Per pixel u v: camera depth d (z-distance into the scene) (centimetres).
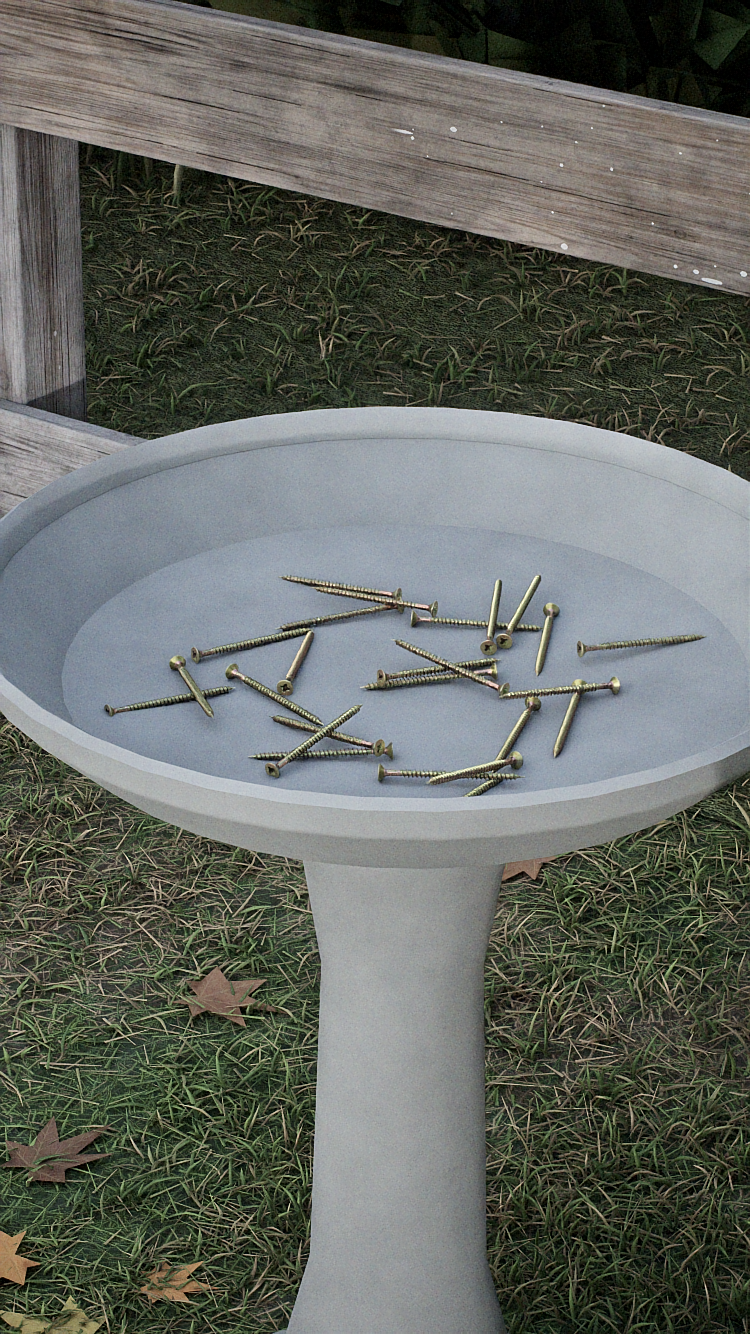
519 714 190.2
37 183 319.4
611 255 280.5
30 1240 245.4
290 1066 265.3
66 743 175.5
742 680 192.7
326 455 211.5
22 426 324.6
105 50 301.3
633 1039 269.4
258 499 209.4
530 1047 268.1
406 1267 206.0
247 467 209.9
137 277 413.1
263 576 204.6
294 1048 268.2
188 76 297.4
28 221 319.7
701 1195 249.6
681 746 186.2
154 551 204.9
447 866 175.8
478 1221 208.2
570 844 175.5
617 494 208.0
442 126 284.7
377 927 194.8
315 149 292.9
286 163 295.2
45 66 305.8
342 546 208.1
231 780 170.6
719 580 201.1
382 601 200.6
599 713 190.4
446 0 403.7
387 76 285.8
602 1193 251.0
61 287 326.8
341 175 292.4
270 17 422.1
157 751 185.3
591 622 200.0
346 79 288.3
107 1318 236.8
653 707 190.6
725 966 278.4
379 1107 201.3
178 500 207.3
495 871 195.9
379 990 197.6
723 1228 247.2
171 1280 242.0
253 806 170.3
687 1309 238.6
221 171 299.4
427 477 211.4
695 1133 256.9
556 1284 240.8
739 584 199.8
